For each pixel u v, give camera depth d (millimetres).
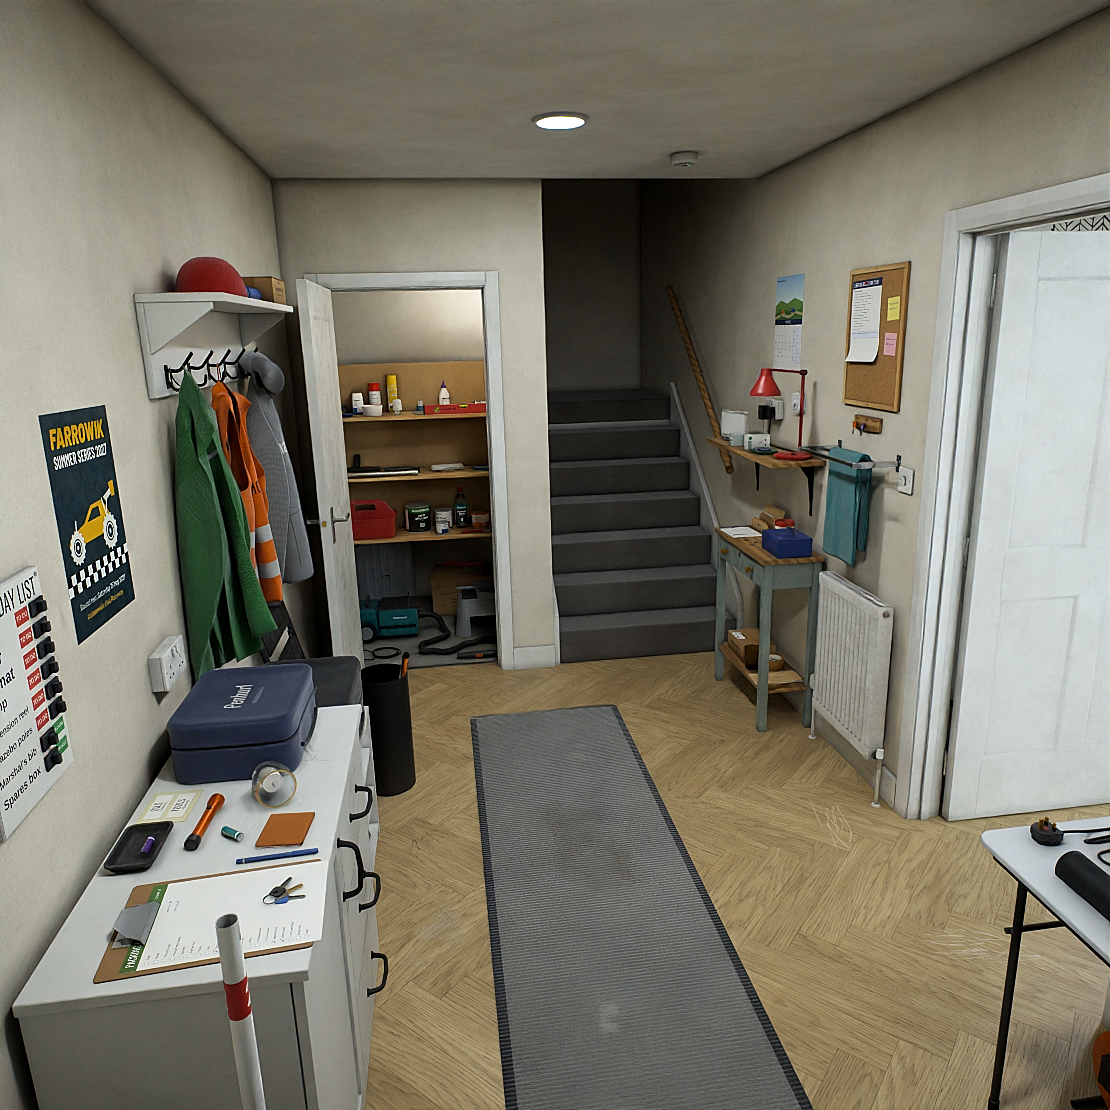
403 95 2463
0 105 1352
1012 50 2197
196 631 2103
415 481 4950
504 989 2255
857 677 3106
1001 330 2529
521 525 4237
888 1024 2117
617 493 5233
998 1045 1829
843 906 2550
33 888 1306
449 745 3615
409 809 3134
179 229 2282
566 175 3786
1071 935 2406
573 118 2727
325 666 2718
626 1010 2174
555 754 3502
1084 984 2228
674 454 5457
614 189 6129
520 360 4032
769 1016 2151
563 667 4425
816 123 2934
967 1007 2163
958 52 2202
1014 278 2494
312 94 2429
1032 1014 2136
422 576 5663
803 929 2458
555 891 2644
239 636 2197
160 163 2153
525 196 3851
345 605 3741
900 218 2796
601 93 2495
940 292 2580
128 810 1694
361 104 2547
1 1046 1192
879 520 3051
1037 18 1969
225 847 1555
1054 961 2310
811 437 3570
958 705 2853
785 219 3697
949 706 2901
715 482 4870
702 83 2420
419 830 2999
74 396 1561
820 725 3623
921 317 2711
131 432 1837
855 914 2514
